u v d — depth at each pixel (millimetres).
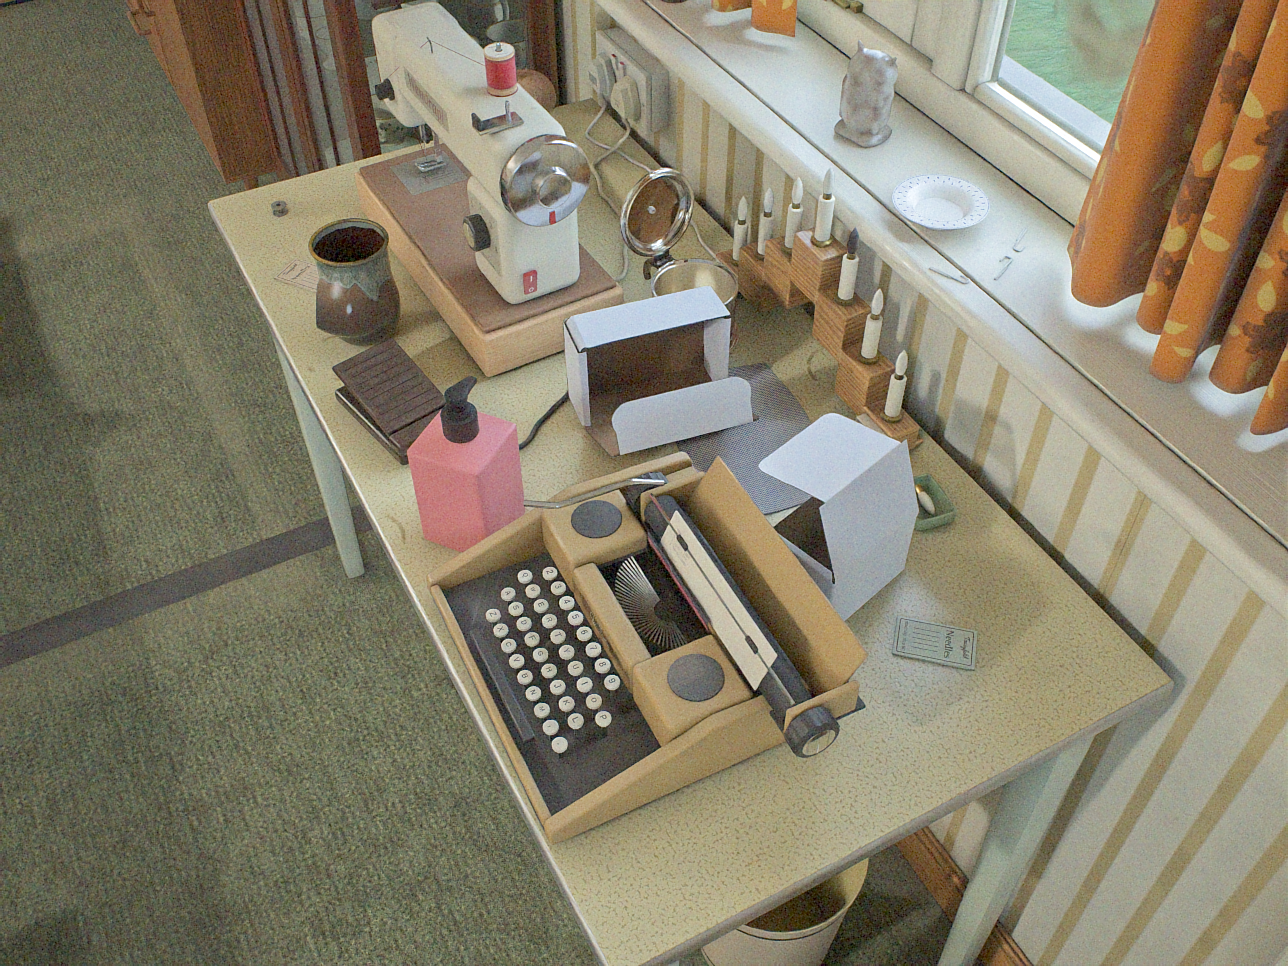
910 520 1151
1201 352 1107
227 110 2607
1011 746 1079
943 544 1239
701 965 1702
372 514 1267
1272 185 981
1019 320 1173
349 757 1925
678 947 958
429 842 1827
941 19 1336
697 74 1489
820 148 1375
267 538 2233
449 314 1435
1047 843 1467
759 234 1419
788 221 1349
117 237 2867
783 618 1057
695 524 1153
